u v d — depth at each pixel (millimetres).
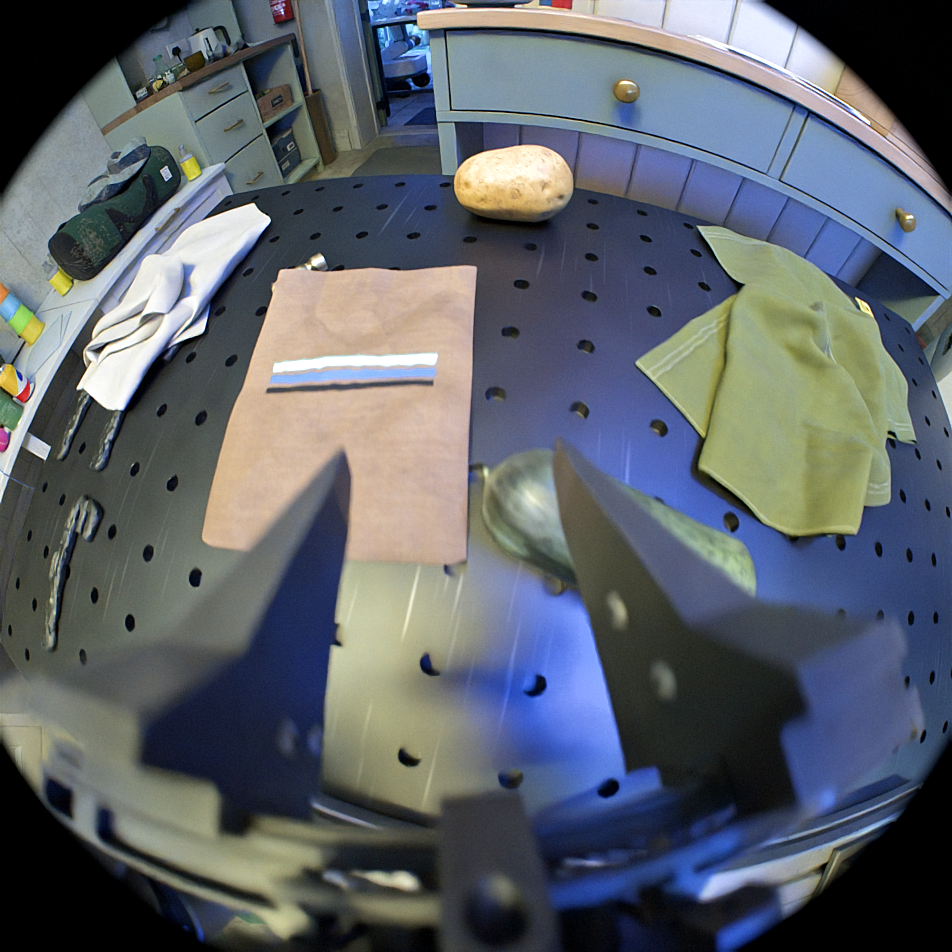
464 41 243
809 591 180
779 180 292
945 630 146
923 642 149
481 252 293
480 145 488
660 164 463
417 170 1626
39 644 167
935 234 200
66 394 1029
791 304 218
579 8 255
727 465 201
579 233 304
